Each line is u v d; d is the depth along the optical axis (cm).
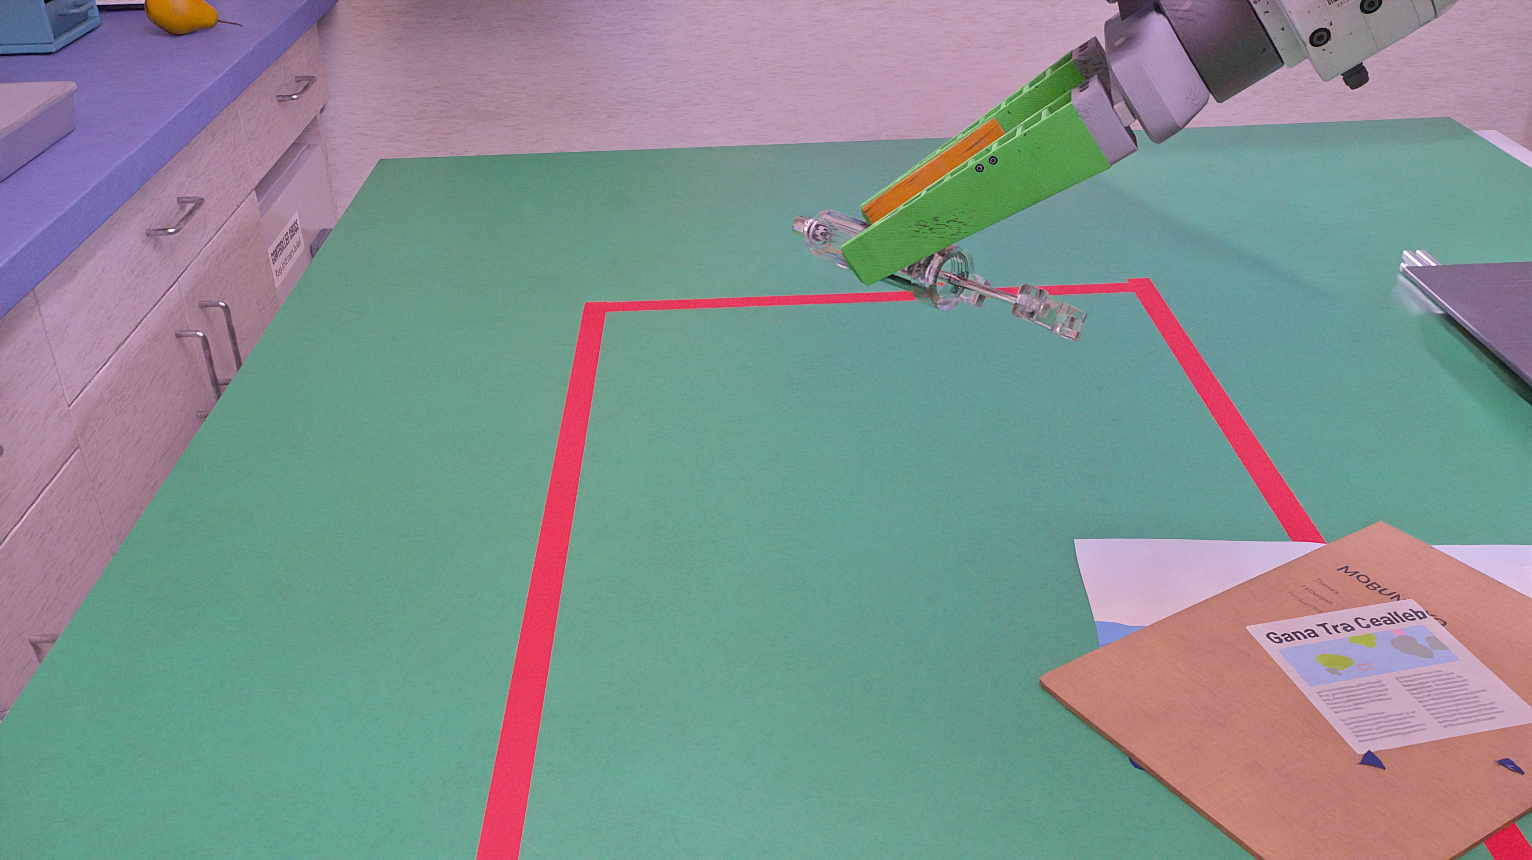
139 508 146.6
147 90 159.5
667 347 121.8
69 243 125.2
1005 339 121.1
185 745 78.4
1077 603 87.5
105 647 86.6
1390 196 148.9
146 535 97.7
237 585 92.0
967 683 81.0
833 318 126.1
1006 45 227.8
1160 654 82.1
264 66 180.6
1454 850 68.4
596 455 105.6
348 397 115.2
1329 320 122.5
